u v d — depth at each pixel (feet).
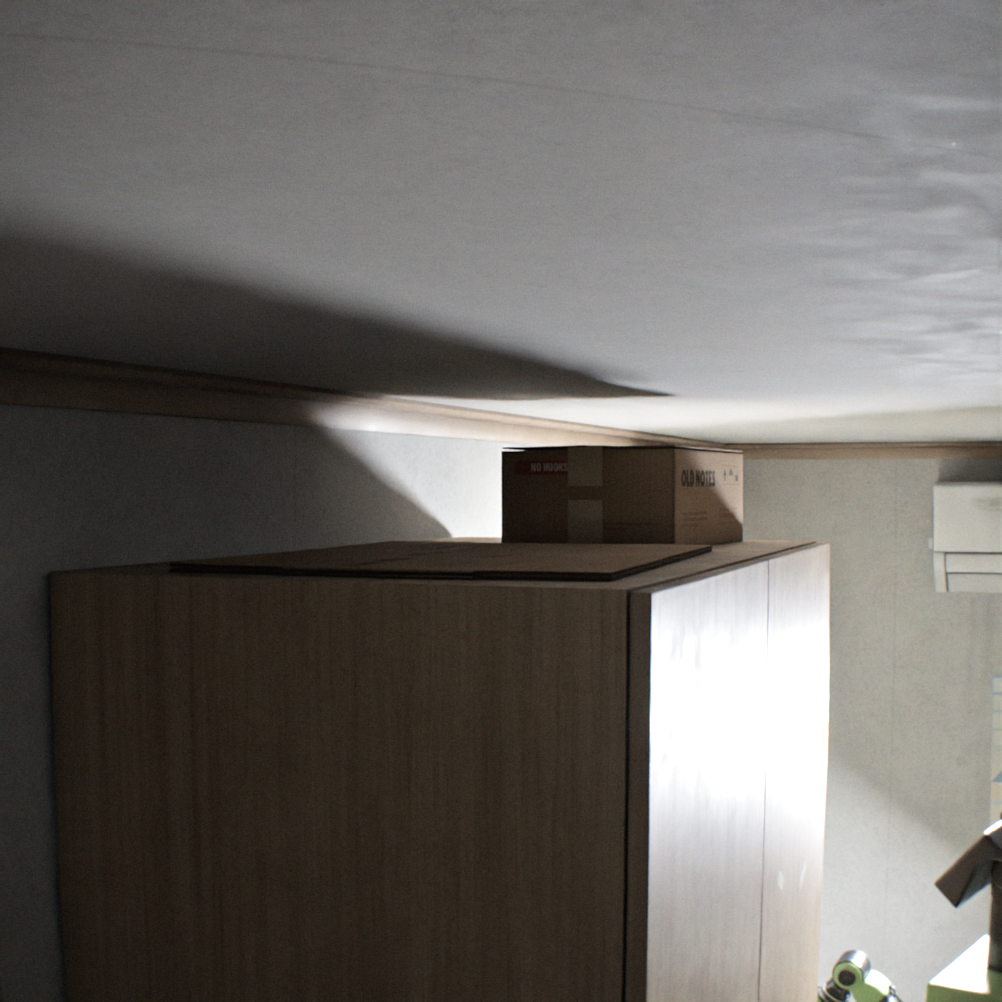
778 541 6.476
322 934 3.838
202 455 5.042
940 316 3.163
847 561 12.497
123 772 4.082
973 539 11.430
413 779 3.727
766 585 4.972
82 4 1.083
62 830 4.176
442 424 6.974
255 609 3.901
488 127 1.519
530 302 3.005
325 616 3.819
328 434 5.948
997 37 1.155
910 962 12.281
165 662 4.018
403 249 2.322
